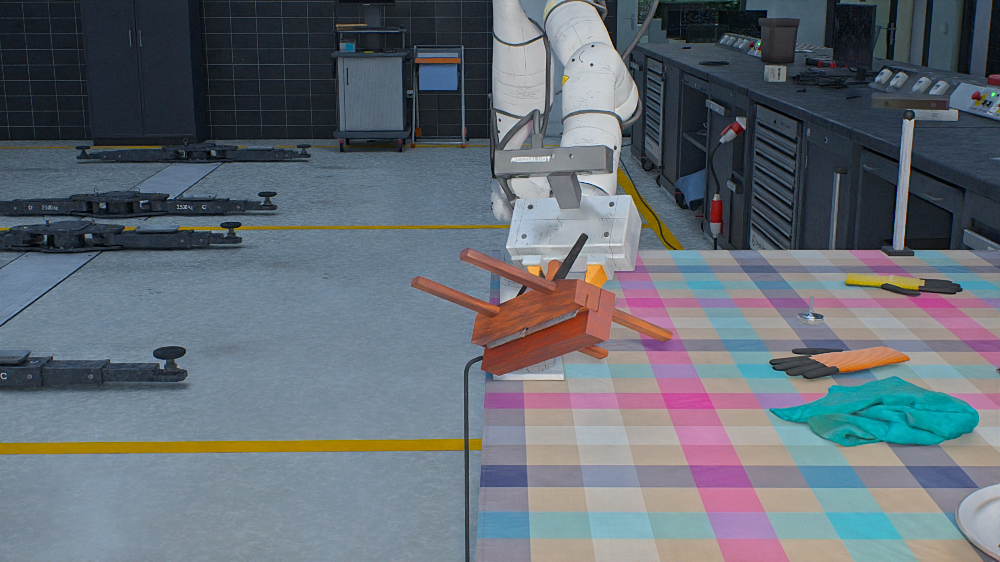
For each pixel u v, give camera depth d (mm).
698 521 1420
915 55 13012
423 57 11187
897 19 13088
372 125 10922
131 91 11245
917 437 1637
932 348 2086
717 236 6486
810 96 5582
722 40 9655
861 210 4382
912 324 2232
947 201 3564
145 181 9351
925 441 1642
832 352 2019
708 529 1399
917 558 1328
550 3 1504
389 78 10823
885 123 4520
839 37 6464
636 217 1311
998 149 3819
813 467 1577
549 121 11975
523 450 1635
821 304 2371
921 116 4618
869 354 1994
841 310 2328
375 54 10712
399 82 10834
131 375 4565
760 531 1394
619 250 1270
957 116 4600
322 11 11568
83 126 11792
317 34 11620
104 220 7823
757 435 1688
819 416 1695
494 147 1803
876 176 4352
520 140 1796
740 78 6621
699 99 8028
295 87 11740
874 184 4359
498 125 1790
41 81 11678
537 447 1646
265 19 11576
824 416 1692
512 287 1903
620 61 1394
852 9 6268
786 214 5408
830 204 4727
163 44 11146
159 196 7959
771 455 1617
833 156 4684
